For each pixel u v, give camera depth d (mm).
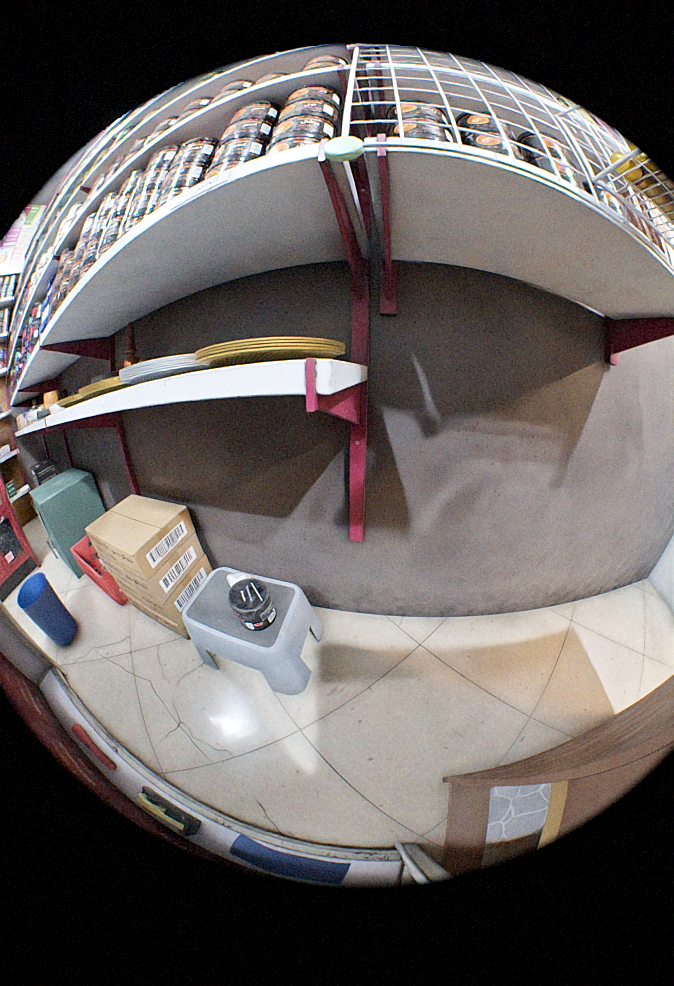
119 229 122
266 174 103
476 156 65
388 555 611
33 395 545
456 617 692
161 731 208
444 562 600
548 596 626
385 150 80
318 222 213
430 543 581
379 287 379
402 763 262
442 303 376
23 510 581
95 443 645
